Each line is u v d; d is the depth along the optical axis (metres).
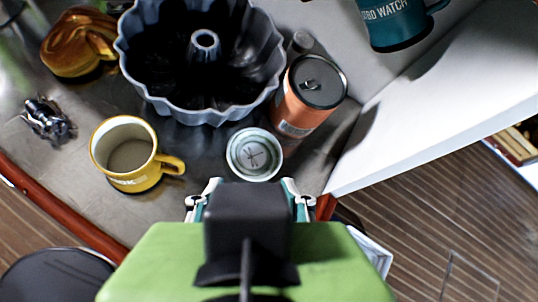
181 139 0.446
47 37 0.399
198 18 0.501
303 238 0.116
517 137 1.765
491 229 1.743
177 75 0.462
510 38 0.223
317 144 0.515
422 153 0.272
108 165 0.394
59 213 0.329
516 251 1.750
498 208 1.831
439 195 1.706
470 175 1.853
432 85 0.329
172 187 0.416
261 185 0.120
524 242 1.805
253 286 0.085
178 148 0.439
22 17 0.437
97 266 0.866
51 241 1.053
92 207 0.374
